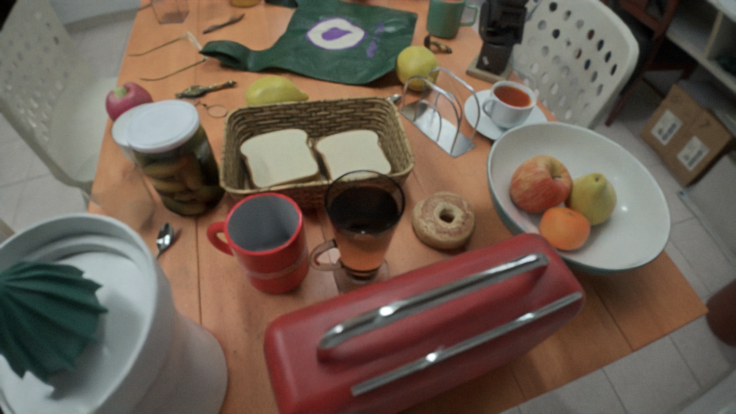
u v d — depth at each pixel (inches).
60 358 7.29
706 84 64.29
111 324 9.09
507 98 23.76
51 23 35.01
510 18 25.52
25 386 7.77
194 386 11.68
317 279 17.52
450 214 19.45
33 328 6.92
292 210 15.92
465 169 22.63
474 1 107.16
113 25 88.01
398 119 20.76
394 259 18.47
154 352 8.24
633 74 61.24
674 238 57.85
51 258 9.83
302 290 17.13
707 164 60.51
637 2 59.03
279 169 19.24
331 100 21.42
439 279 11.15
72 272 8.71
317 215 19.77
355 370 9.41
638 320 17.28
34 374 7.03
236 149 20.27
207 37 30.20
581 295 10.89
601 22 29.66
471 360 10.19
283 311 16.46
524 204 19.11
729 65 49.69
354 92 26.55
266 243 18.27
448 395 14.81
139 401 8.14
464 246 19.23
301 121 21.92
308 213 19.80
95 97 41.65
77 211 52.77
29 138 28.26
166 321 8.86
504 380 15.29
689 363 45.00
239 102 25.04
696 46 55.38
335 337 8.68
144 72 26.75
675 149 66.14
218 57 26.35
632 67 25.62
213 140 22.66
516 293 11.05
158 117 15.78
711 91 63.08
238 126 20.84
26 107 30.68
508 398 14.85
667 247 56.61
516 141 20.64
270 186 18.53
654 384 43.24
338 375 9.31
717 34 48.88
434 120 25.02
